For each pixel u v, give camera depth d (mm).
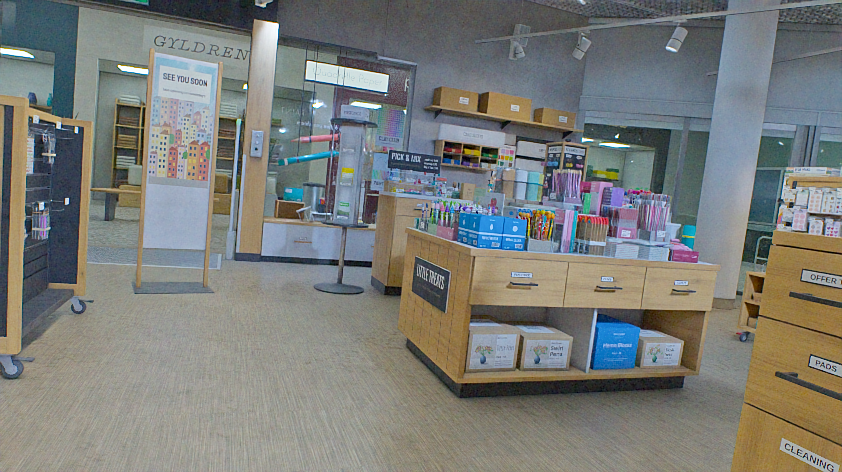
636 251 2653
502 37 6304
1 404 1887
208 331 3034
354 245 5937
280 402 2186
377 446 1903
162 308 3408
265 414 2061
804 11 6241
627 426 2309
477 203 2896
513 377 2468
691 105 6972
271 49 5386
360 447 1882
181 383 2264
